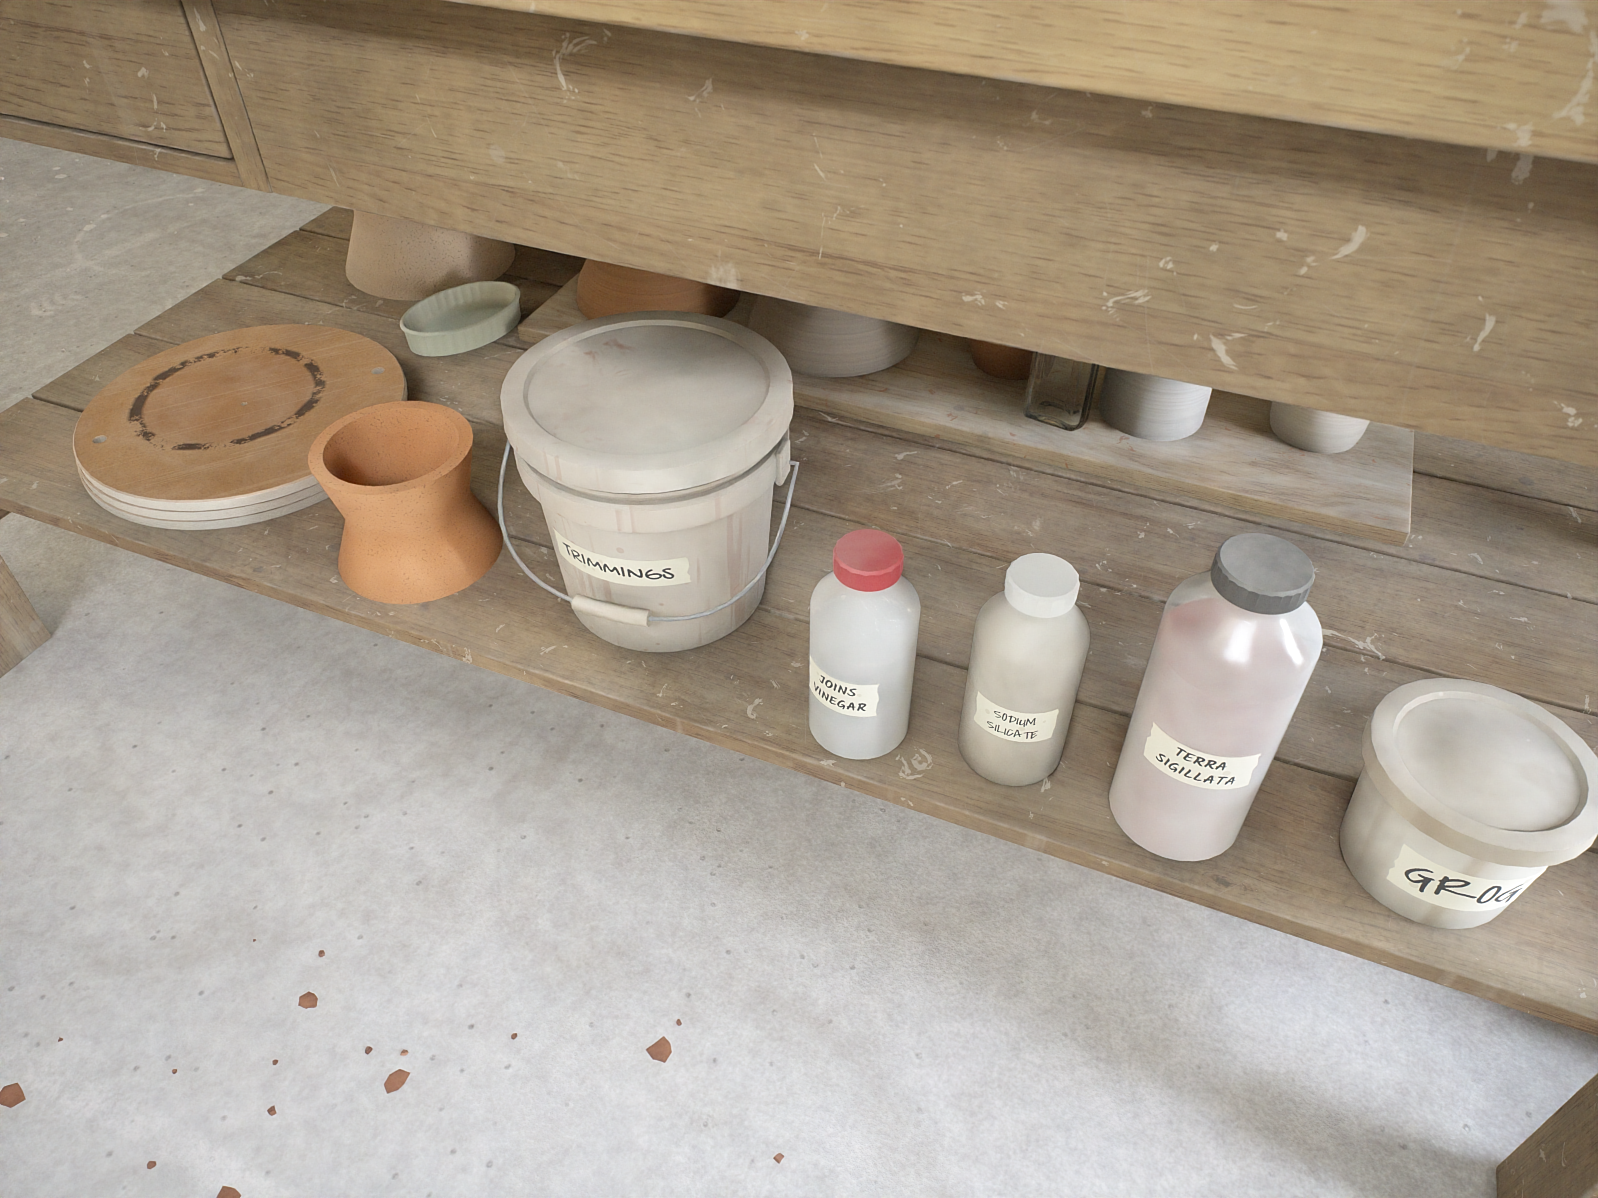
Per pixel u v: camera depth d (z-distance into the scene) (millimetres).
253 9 519
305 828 1033
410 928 960
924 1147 832
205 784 1069
